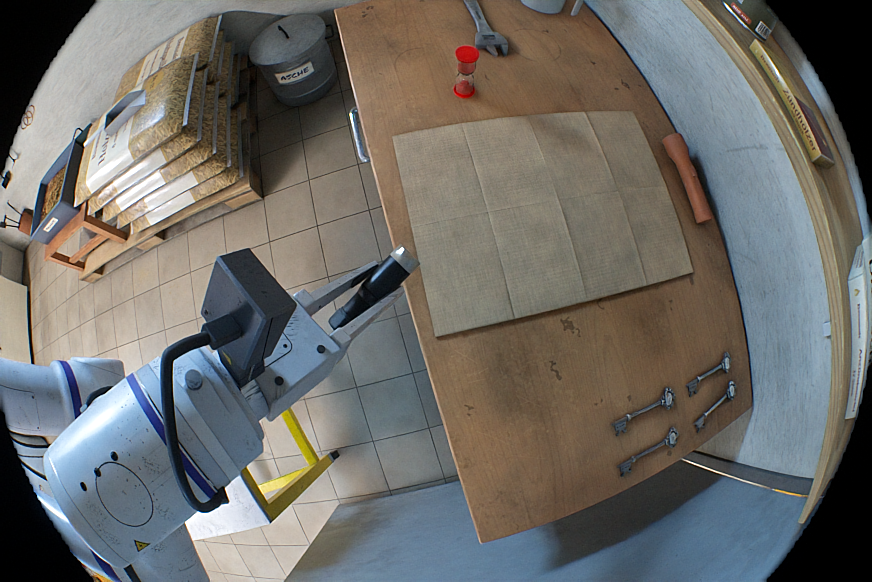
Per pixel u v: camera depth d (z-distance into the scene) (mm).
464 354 513
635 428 490
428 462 1296
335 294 331
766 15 93
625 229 530
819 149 112
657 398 496
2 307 882
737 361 498
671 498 594
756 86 154
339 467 1296
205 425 183
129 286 1414
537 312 515
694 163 558
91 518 95
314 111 1511
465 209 537
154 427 160
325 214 1436
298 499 1275
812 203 139
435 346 515
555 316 518
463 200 539
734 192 469
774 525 236
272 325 170
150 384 176
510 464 489
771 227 392
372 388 1339
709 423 484
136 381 174
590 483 480
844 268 118
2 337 823
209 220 1431
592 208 535
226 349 179
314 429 1319
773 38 164
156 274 1419
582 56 588
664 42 469
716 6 156
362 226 1425
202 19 1008
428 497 1168
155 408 166
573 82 577
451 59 585
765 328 452
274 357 249
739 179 443
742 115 369
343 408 1330
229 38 1275
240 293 162
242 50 1402
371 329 1370
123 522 117
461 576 609
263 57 1176
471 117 565
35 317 1408
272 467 1295
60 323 1396
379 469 1294
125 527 117
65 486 91
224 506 660
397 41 595
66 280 1435
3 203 718
